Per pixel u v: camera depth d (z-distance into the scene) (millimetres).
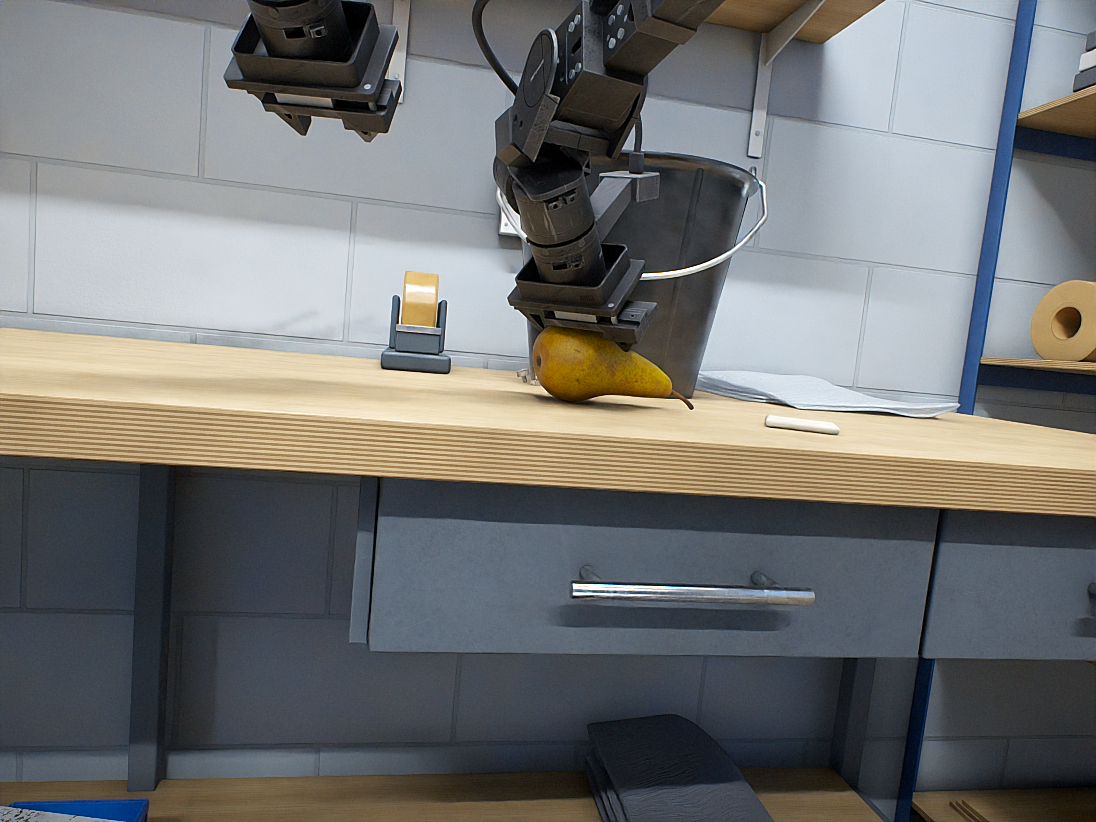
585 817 1126
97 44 1029
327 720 1201
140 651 1066
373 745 1220
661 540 505
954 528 546
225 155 1075
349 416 418
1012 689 1441
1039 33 1288
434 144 1126
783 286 1256
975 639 561
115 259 1065
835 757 1325
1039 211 1328
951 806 1376
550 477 442
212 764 1175
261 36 468
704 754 1145
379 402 509
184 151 1065
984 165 1298
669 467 455
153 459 400
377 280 1135
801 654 535
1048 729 1468
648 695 1300
